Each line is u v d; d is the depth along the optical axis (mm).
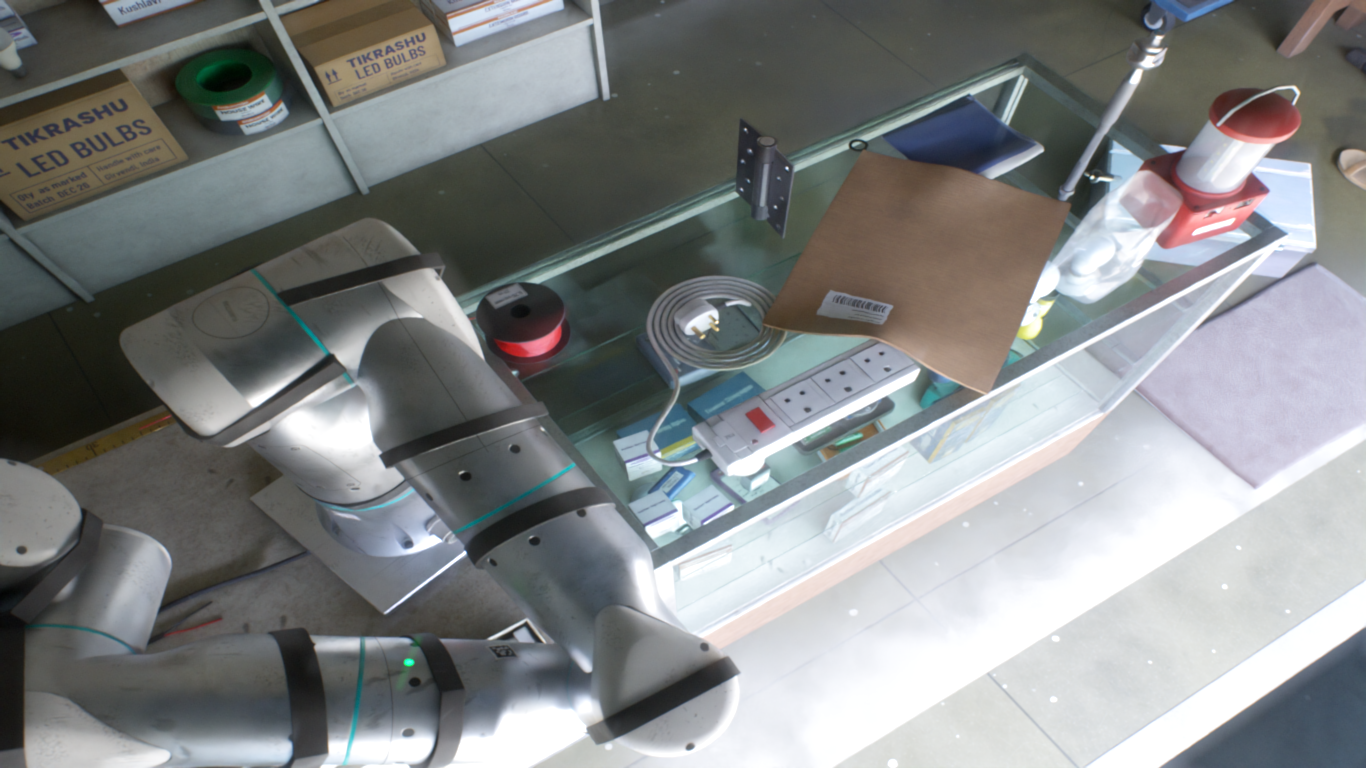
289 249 2345
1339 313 2225
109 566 725
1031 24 2739
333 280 686
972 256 1223
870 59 2671
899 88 2613
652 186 2441
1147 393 2120
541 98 2494
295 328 677
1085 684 1813
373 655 712
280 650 693
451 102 2348
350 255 697
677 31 2732
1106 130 1142
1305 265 2304
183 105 2187
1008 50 2686
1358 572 1920
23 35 1812
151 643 980
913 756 1750
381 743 691
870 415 1549
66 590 694
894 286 1200
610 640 691
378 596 994
